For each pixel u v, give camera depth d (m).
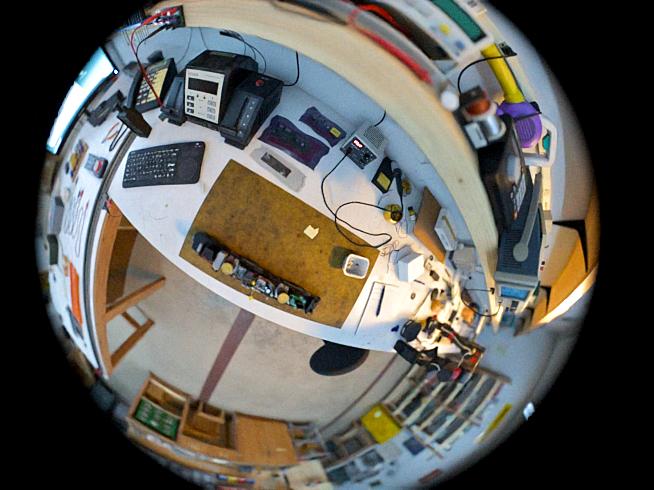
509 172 0.112
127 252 0.729
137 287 0.827
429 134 0.154
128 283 0.778
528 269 0.113
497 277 0.180
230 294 0.398
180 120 0.301
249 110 0.316
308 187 0.477
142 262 0.877
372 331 0.556
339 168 0.512
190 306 1.046
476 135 0.127
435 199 0.585
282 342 1.322
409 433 0.900
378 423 1.400
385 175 0.548
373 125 0.490
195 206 0.367
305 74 0.396
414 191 0.639
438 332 0.786
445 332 0.636
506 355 0.723
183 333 0.986
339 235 0.506
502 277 0.168
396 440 0.939
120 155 0.229
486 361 1.018
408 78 0.104
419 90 0.110
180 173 0.336
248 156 0.417
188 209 0.360
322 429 1.463
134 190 0.280
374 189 0.558
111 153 0.207
